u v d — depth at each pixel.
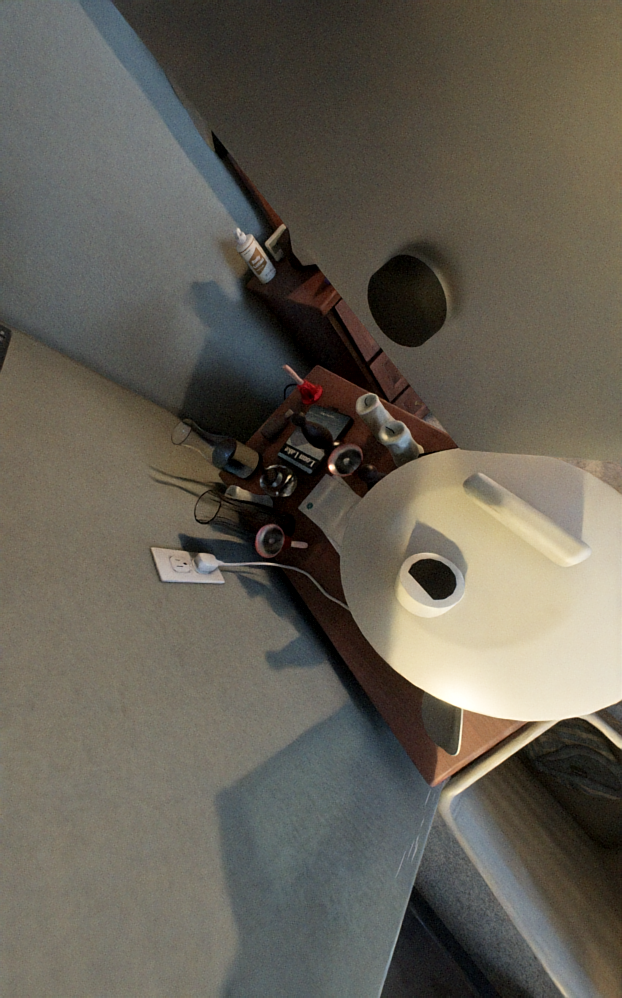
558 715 0.146
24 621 0.254
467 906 0.823
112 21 0.595
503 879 0.472
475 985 0.654
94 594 0.318
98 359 0.946
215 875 0.206
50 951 0.146
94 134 0.670
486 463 0.199
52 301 0.808
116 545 0.397
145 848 0.194
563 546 0.140
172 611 0.369
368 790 0.347
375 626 0.203
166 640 0.330
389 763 0.405
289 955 0.198
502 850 0.522
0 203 0.665
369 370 0.973
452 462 0.212
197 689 0.308
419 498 0.210
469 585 0.176
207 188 0.822
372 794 0.346
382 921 0.249
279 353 1.262
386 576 0.204
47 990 0.138
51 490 0.400
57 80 0.605
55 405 0.600
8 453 0.403
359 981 0.210
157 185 0.770
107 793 0.203
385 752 0.417
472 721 0.372
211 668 0.340
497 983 0.754
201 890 0.195
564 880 0.560
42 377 0.666
